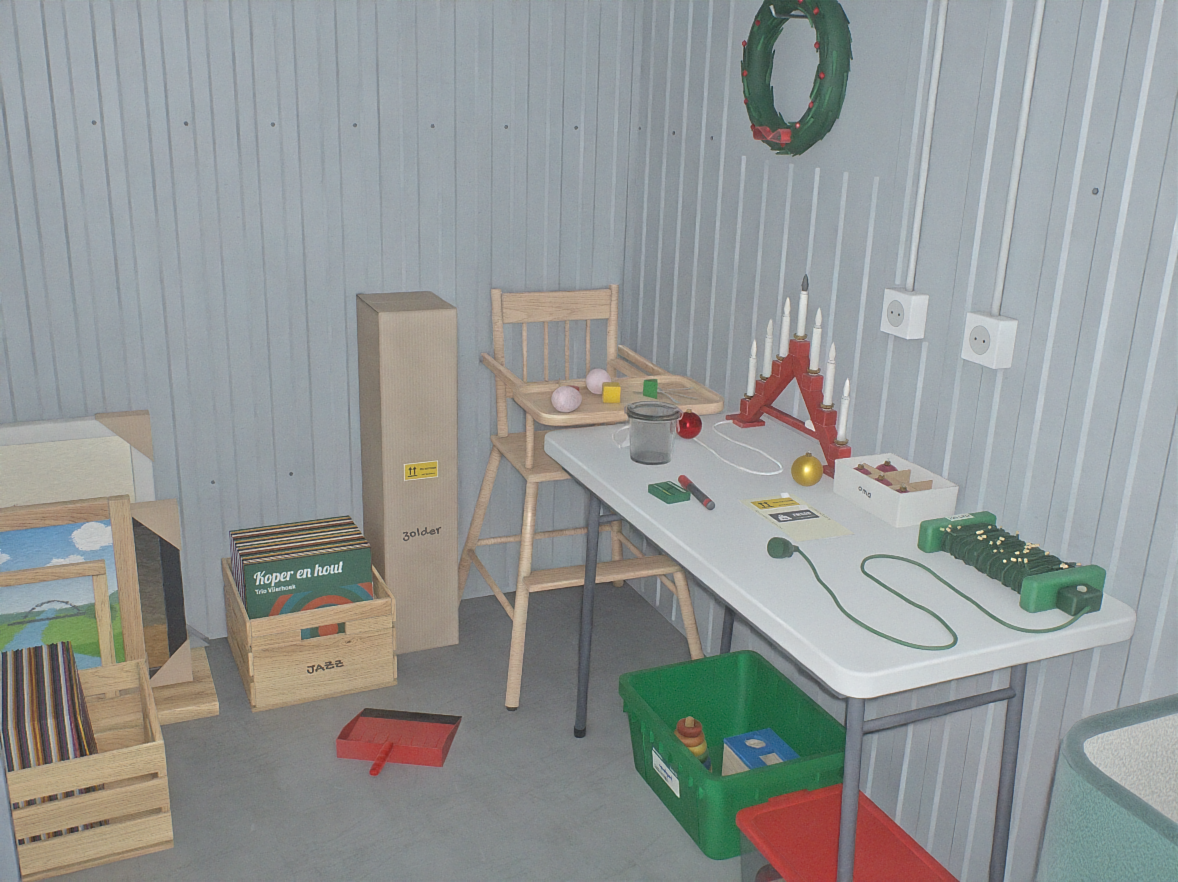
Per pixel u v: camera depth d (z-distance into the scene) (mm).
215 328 2870
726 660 2666
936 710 1799
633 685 2577
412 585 3023
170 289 2800
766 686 2634
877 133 2247
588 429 2561
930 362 2170
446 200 3011
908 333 2163
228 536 3044
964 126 2029
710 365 2937
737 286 2779
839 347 2427
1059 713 1959
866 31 2247
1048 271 1877
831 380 2321
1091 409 1831
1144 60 1673
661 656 3107
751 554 1927
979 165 1995
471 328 3152
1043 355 1905
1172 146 1644
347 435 3094
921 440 2216
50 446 2633
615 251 3252
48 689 2234
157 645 2789
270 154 2805
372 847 2316
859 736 1738
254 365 2937
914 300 2145
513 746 2675
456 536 3034
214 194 2775
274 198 2840
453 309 2842
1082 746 1265
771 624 1720
